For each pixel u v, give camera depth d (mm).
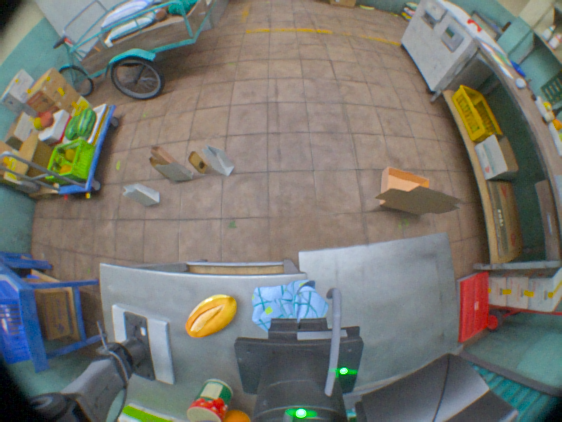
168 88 1450
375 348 921
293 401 72
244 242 1138
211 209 1178
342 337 127
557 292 446
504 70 673
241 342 121
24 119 634
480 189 1095
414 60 1635
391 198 1073
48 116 779
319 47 1669
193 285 374
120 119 1349
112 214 1119
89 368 121
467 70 1146
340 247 1156
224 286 379
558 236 431
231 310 329
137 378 280
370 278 1090
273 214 1193
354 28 1860
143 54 954
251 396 304
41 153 765
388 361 881
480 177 1115
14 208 712
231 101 1412
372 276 1095
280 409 68
